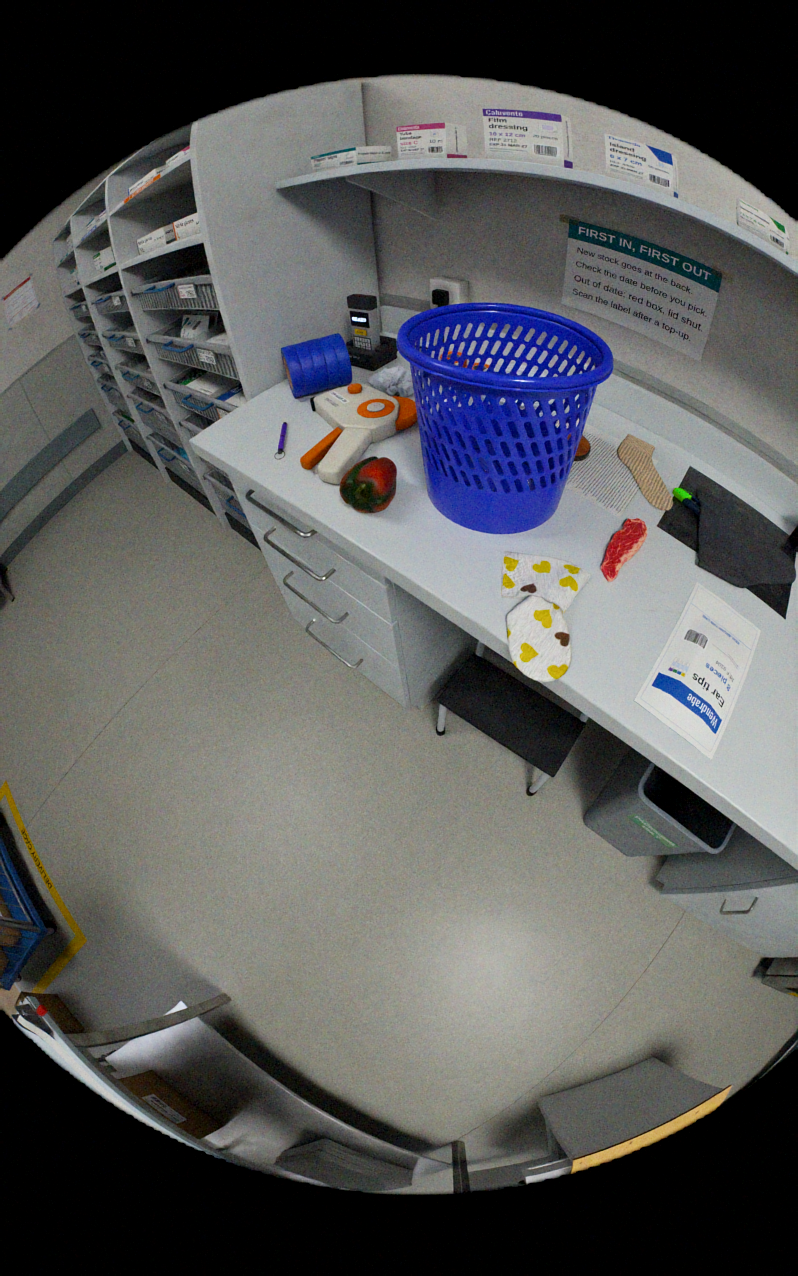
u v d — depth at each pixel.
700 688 0.485
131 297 0.868
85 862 1.162
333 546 0.823
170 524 1.953
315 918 1.126
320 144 0.446
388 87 0.256
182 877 1.173
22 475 1.753
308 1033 0.917
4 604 1.801
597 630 0.545
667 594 0.569
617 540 0.606
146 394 1.684
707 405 0.649
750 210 0.164
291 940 1.087
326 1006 0.974
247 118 0.244
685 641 0.525
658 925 1.040
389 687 1.267
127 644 1.620
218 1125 0.475
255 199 0.501
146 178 0.405
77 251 0.786
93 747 1.395
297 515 0.699
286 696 1.491
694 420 0.674
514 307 0.508
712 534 0.614
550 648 0.533
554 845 1.213
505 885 1.163
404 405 0.757
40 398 1.584
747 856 0.717
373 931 1.106
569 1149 0.336
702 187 0.256
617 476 0.690
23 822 1.206
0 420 1.406
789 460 0.582
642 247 0.476
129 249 0.712
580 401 0.440
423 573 0.598
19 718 1.449
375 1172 0.364
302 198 0.569
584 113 0.205
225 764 1.373
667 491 0.668
